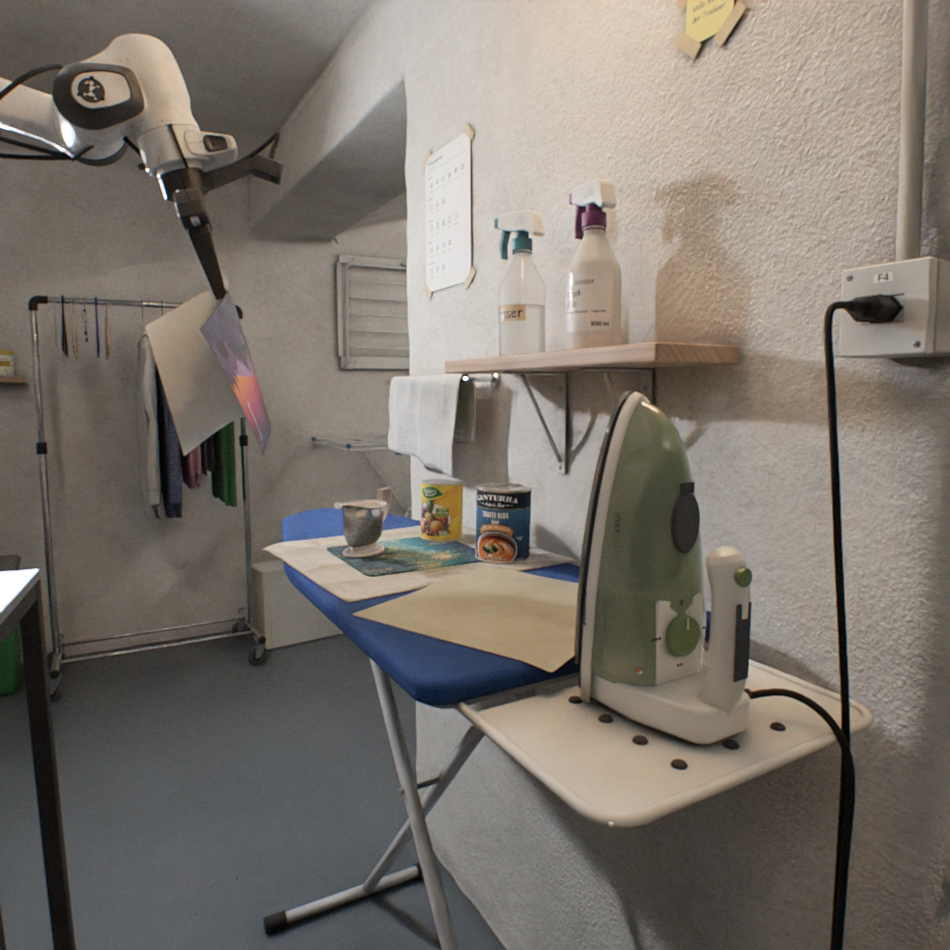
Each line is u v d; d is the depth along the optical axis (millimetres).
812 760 769
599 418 1062
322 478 3490
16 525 2850
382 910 1506
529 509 1075
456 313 1449
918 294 591
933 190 624
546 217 1159
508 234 1108
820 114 719
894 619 682
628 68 962
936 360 634
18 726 2337
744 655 555
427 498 1213
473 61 1340
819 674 758
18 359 2804
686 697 582
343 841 1745
